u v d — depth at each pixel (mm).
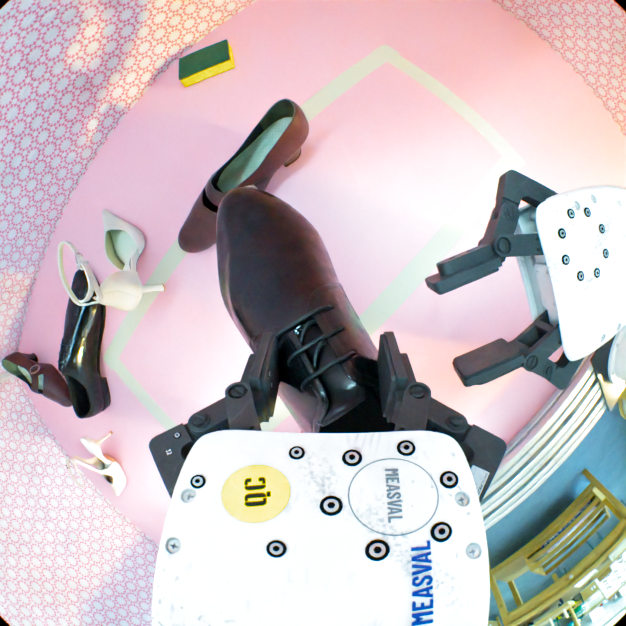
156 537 531
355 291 393
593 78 222
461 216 361
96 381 427
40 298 468
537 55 275
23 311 469
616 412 1062
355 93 351
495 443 92
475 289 373
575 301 109
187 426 112
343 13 320
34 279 458
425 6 294
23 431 441
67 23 112
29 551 205
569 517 972
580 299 108
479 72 314
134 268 347
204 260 409
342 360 142
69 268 445
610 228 91
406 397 112
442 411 109
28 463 392
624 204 85
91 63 223
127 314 438
